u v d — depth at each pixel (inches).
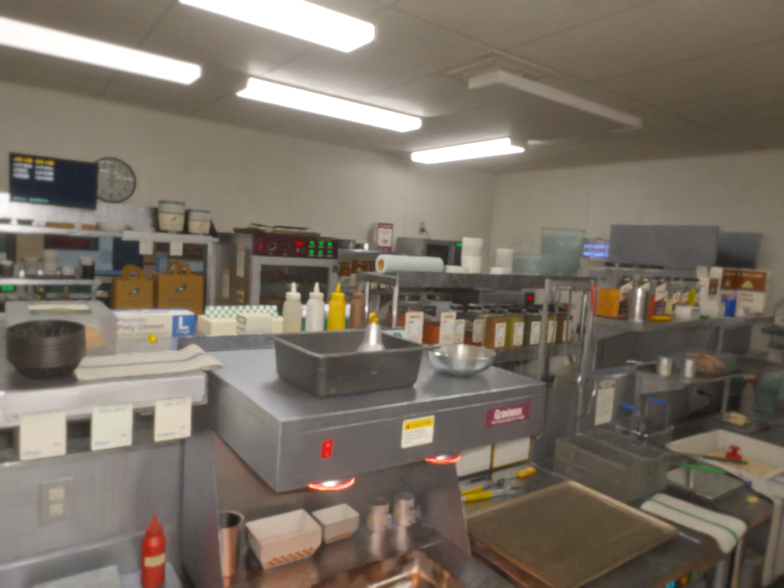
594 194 200.47
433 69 105.25
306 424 40.98
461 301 212.68
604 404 109.56
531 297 219.86
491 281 94.23
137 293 161.13
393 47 94.93
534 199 223.04
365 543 67.32
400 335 68.46
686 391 129.22
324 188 192.41
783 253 152.03
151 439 59.97
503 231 236.83
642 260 155.71
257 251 146.67
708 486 99.05
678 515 80.05
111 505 57.72
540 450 99.33
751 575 97.32
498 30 84.49
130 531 59.16
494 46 91.23
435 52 95.96
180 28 92.87
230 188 173.22
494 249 241.15
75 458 54.99
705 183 168.86
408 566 65.80
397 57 99.87
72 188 144.17
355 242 191.32
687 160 173.29
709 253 140.98
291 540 61.03
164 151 160.70
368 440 44.52
